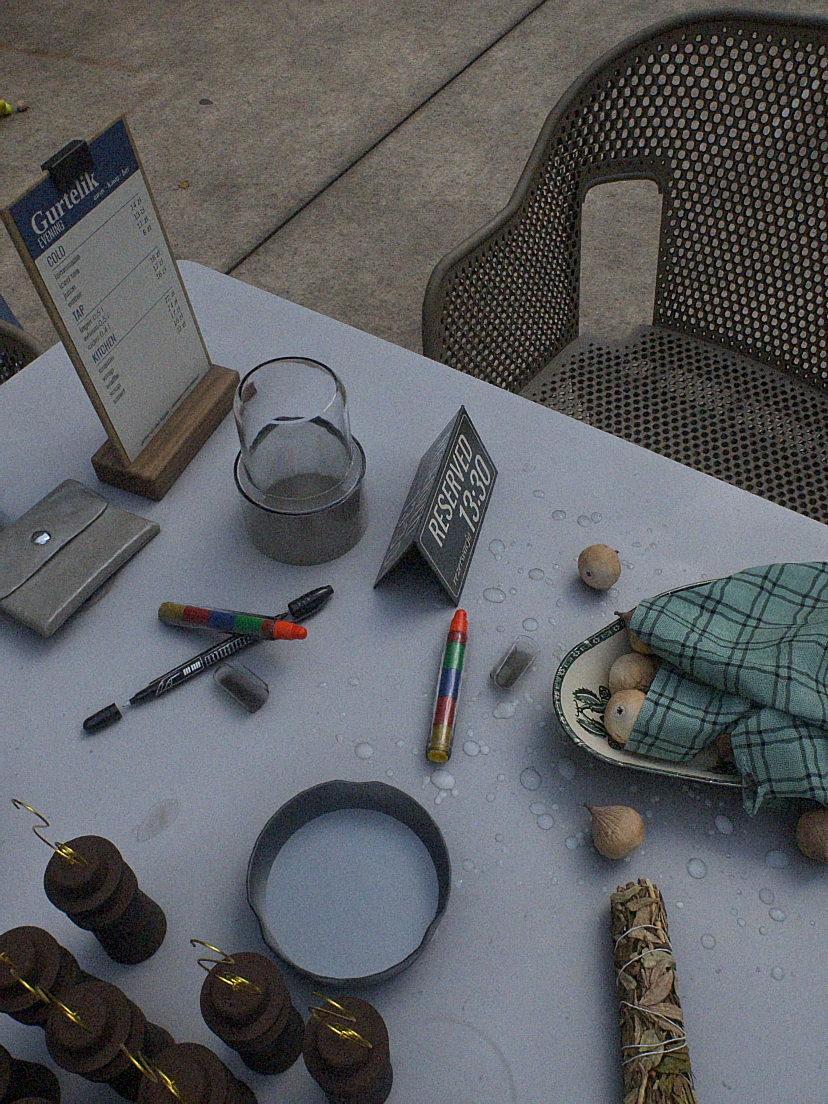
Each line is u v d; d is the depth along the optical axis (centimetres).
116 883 37.9
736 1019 42.6
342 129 242.3
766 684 46.0
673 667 50.2
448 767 50.6
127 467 61.5
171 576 58.8
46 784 50.0
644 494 63.0
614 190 223.3
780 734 45.5
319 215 216.6
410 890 46.0
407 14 288.7
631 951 42.4
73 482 62.2
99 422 67.6
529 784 49.9
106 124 52.6
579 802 49.3
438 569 55.4
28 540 57.8
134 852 47.6
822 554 59.8
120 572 59.0
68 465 64.9
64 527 59.1
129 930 41.5
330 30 281.3
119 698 53.3
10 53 273.4
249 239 210.5
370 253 206.8
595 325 190.7
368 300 196.1
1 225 215.0
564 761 50.7
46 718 52.5
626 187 224.2
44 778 50.2
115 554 58.1
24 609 54.6
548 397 111.6
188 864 47.3
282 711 52.8
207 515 62.0
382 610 57.1
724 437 108.6
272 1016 34.8
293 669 54.5
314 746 51.4
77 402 68.9
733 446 106.7
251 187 224.5
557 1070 41.3
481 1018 42.7
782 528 61.1
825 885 46.4
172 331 62.5
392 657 55.0
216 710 52.8
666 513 62.0
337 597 57.7
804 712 45.2
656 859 47.4
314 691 53.6
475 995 43.3
